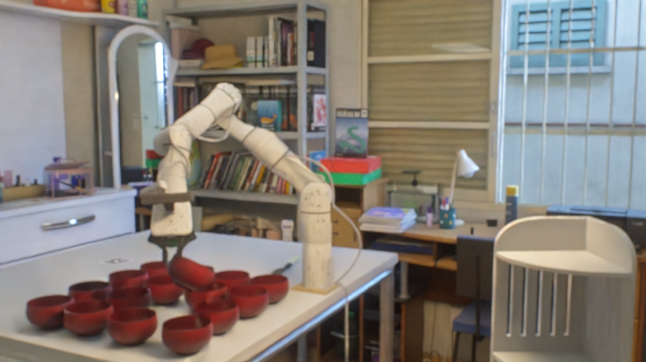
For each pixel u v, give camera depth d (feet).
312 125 11.174
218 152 12.066
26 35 9.813
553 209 9.362
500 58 10.339
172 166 5.487
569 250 4.179
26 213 8.294
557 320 4.228
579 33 15.197
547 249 4.170
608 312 3.893
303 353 11.248
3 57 9.480
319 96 11.313
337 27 11.562
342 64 11.589
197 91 12.166
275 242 8.838
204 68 11.471
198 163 12.986
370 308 10.854
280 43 11.237
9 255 8.144
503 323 4.209
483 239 8.787
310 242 6.416
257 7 11.476
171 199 5.136
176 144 5.543
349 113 10.803
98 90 11.197
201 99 12.286
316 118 11.252
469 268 8.924
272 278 6.285
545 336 4.236
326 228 6.414
